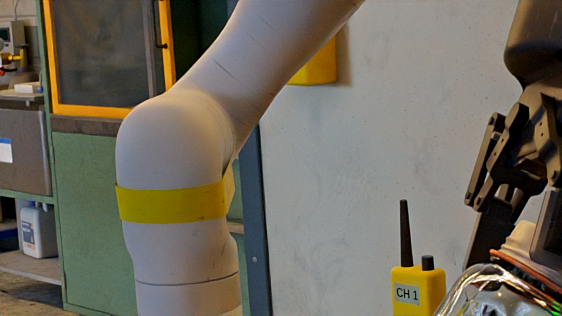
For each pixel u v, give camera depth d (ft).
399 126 5.190
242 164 5.907
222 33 4.087
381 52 5.208
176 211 3.928
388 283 5.355
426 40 5.025
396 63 5.156
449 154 5.017
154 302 4.000
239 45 4.027
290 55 3.982
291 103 5.640
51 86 17.602
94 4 17.983
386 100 5.223
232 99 4.105
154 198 3.925
